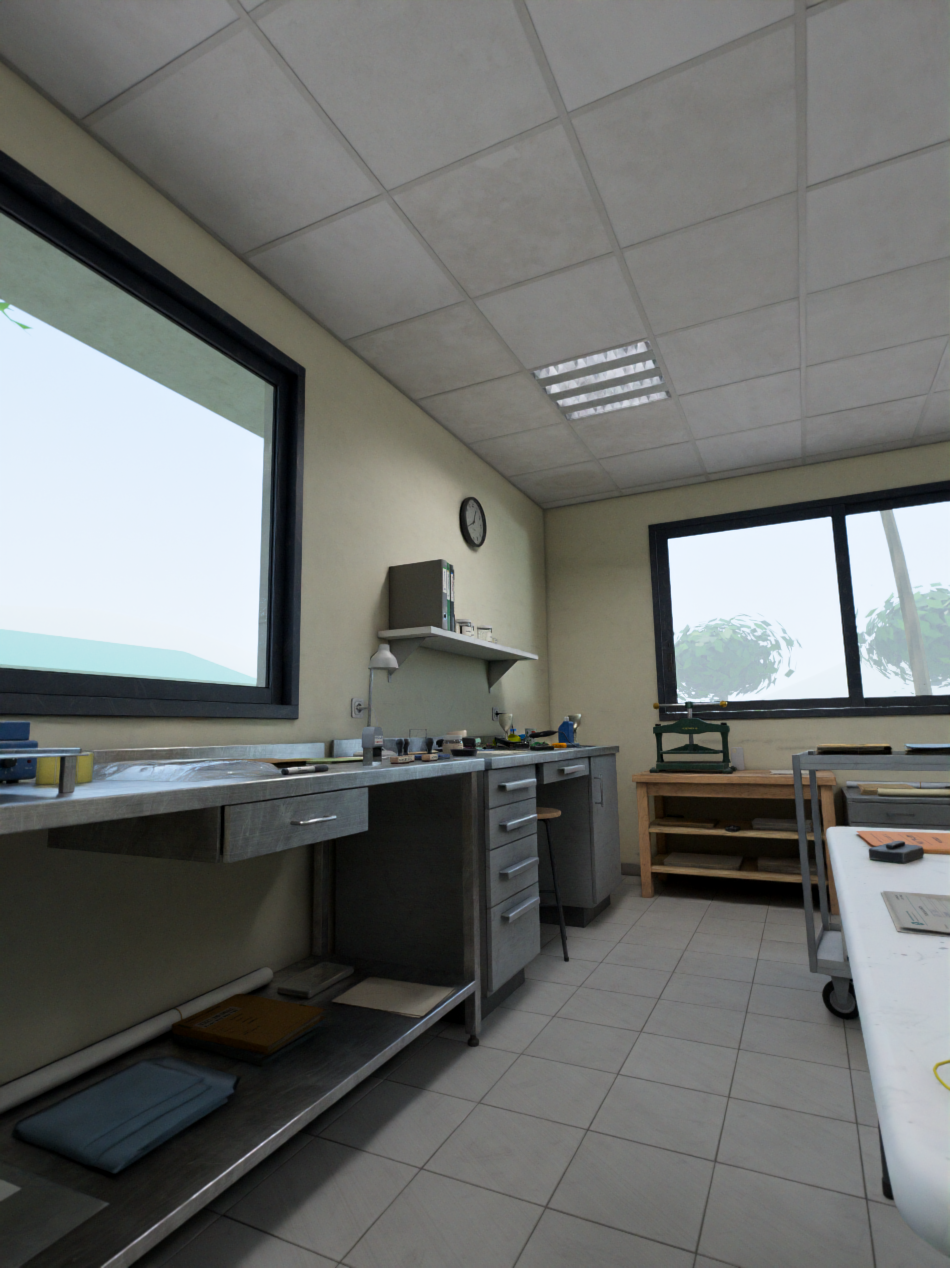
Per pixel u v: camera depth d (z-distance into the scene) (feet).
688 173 6.846
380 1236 4.369
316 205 7.180
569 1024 7.482
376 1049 5.554
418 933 7.880
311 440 8.898
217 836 4.204
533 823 8.860
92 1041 5.637
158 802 3.730
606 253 7.973
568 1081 6.263
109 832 4.643
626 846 15.218
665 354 10.146
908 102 6.109
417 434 11.510
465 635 10.501
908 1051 1.684
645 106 6.102
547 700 16.307
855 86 5.947
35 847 5.348
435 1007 6.385
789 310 9.130
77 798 3.328
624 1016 7.664
